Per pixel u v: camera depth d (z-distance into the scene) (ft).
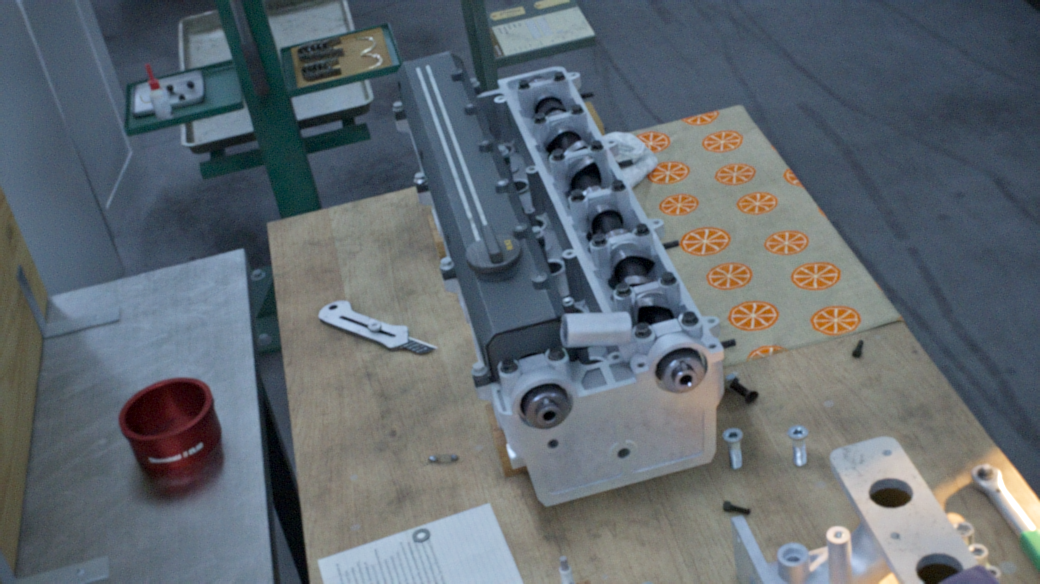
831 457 4.110
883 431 4.726
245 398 5.563
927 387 4.868
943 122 11.778
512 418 4.250
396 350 5.491
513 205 4.859
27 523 5.159
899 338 5.101
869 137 11.764
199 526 5.006
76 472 5.352
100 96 12.054
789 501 4.533
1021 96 11.924
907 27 13.228
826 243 5.615
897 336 5.111
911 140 11.628
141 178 13.116
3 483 5.074
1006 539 4.270
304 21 12.147
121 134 12.429
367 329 5.595
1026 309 9.668
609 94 13.054
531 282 4.456
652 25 14.078
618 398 4.295
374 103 13.626
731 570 4.336
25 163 10.076
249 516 5.009
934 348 9.486
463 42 14.422
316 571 4.601
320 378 5.429
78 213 10.992
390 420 5.163
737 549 4.205
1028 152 11.222
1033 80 12.105
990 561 4.211
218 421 5.393
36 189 10.202
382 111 13.467
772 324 5.268
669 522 4.538
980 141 11.458
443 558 4.560
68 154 10.989
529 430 4.287
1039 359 9.240
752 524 4.477
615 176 5.264
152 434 5.468
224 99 9.768
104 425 5.560
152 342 5.972
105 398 5.703
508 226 4.738
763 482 4.619
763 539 4.418
